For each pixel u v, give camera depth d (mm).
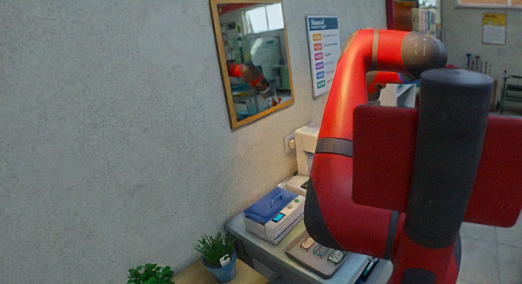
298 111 1260
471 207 289
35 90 484
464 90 204
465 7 3731
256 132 1077
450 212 259
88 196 629
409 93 1856
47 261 550
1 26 388
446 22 4117
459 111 214
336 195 451
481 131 219
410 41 499
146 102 715
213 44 842
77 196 605
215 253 793
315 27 1222
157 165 780
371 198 370
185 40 763
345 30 1462
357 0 1520
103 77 607
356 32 564
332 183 466
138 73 678
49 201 547
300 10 1131
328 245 459
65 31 506
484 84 197
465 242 1626
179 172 844
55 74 513
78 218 613
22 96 463
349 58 539
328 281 712
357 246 421
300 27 1154
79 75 559
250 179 1104
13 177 471
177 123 806
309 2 1168
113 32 598
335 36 1371
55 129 538
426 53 488
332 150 491
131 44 643
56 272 570
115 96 643
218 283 845
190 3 743
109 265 697
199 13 775
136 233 757
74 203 601
